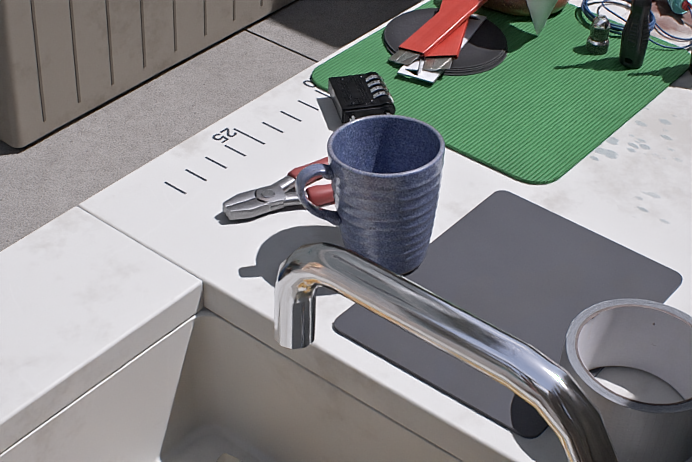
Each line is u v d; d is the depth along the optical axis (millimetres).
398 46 1308
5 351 947
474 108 1230
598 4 1420
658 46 1344
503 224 1090
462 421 912
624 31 1286
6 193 2634
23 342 956
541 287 1027
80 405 959
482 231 1081
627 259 1059
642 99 1258
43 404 922
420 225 998
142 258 1040
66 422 953
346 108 1187
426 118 1213
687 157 1188
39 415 923
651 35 1370
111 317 983
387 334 976
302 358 986
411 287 606
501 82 1270
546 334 983
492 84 1267
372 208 977
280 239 1067
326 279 624
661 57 1326
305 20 3256
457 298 1012
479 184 1139
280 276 649
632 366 957
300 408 1020
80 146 2778
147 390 1022
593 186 1145
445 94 1248
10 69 2620
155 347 1007
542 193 1133
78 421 965
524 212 1104
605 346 942
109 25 2795
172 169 1138
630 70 1301
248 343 1024
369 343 968
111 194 1106
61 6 2656
